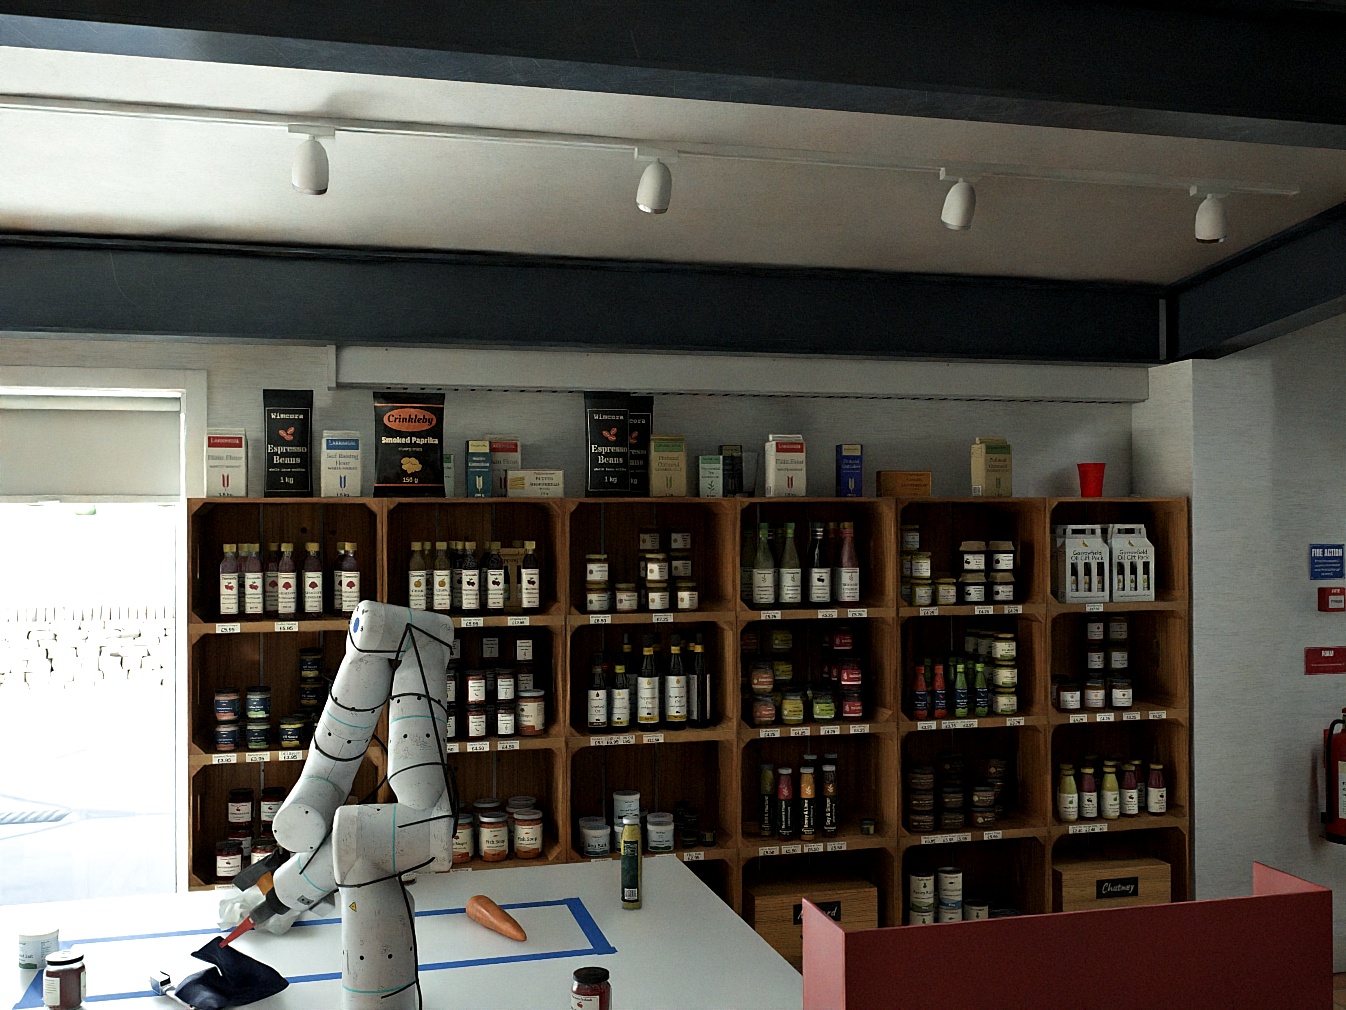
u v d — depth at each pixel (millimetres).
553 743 3734
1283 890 951
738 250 3914
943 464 4413
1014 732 4308
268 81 2699
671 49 2202
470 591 3706
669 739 3818
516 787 4032
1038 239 3901
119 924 3055
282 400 3812
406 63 2100
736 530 3878
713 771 4081
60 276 3601
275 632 3859
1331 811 4647
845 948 819
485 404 4035
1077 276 4302
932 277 4169
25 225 3502
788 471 4016
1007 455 4202
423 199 3405
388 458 3726
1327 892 906
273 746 3626
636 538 4129
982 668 4116
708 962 2772
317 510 3890
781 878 4106
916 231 3791
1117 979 866
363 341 3736
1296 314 3845
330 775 2548
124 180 3209
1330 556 4789
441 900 3235
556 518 3825
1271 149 3249
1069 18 2388
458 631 3900
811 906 878
